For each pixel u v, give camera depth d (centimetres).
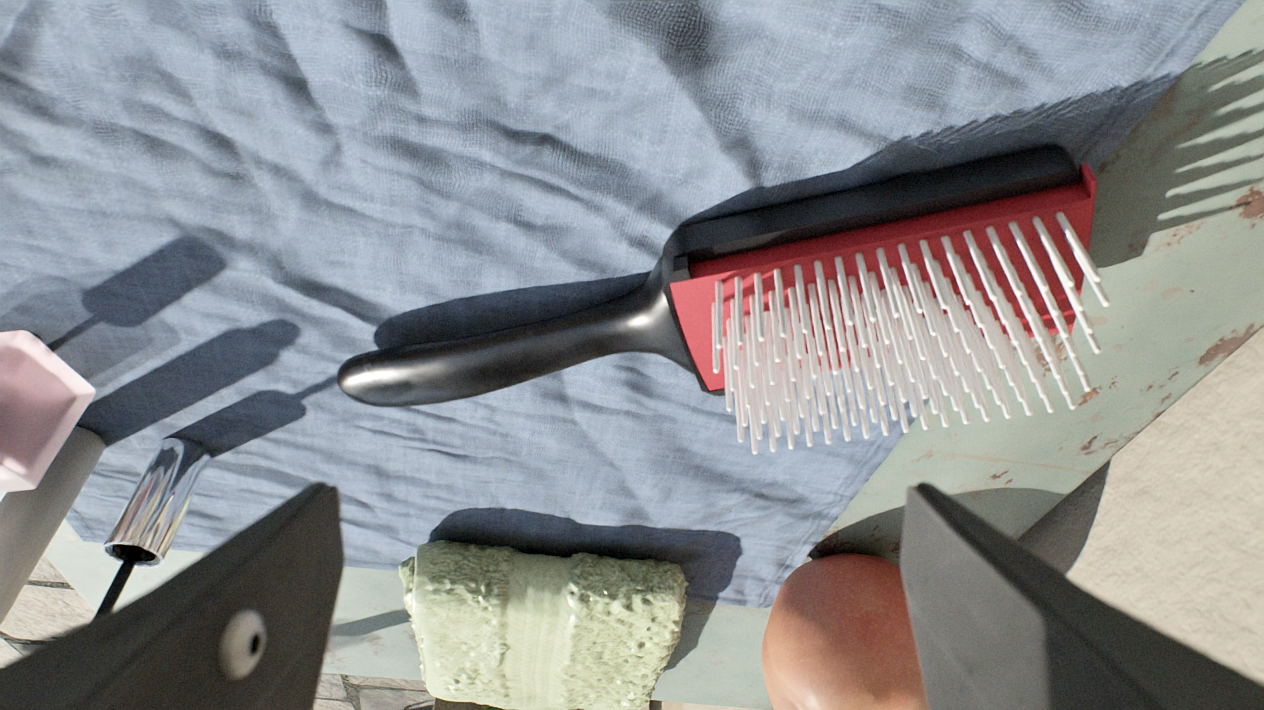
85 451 27.3
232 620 7.3
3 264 21.8
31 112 18.1
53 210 20.3
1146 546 27.7
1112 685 6.0
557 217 19.9
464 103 17.5
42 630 287.7
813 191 19.1
